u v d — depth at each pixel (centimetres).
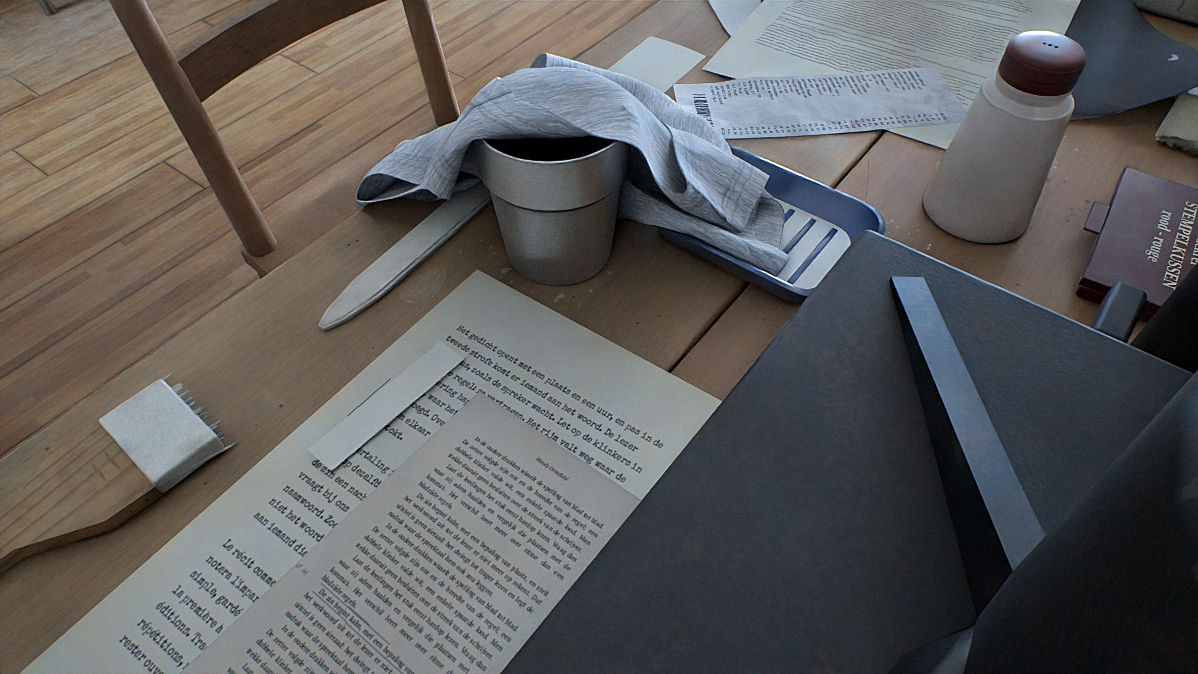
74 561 34.9
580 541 34.7
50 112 190.2
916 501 20.2
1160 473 8.0
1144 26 61.8
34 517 35.2
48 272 155.9
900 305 24.1
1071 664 8.9
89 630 32.6
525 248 43.2
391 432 38.6
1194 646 7.0
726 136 54.1
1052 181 51.1
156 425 37.9
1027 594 10.6
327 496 36.4
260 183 173.0
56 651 32.0
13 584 34.3
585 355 41.6
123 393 40.7
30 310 149.6
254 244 92.3
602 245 44.2
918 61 59.6
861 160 52.7
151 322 147.5
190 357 42.2
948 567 19.1
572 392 40.1
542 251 42.9
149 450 37.0
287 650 31.8
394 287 45.4
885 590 18.8
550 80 41.6
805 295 42.0
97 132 185.0
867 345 23.5
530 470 37.0
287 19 88.6
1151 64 56.2
